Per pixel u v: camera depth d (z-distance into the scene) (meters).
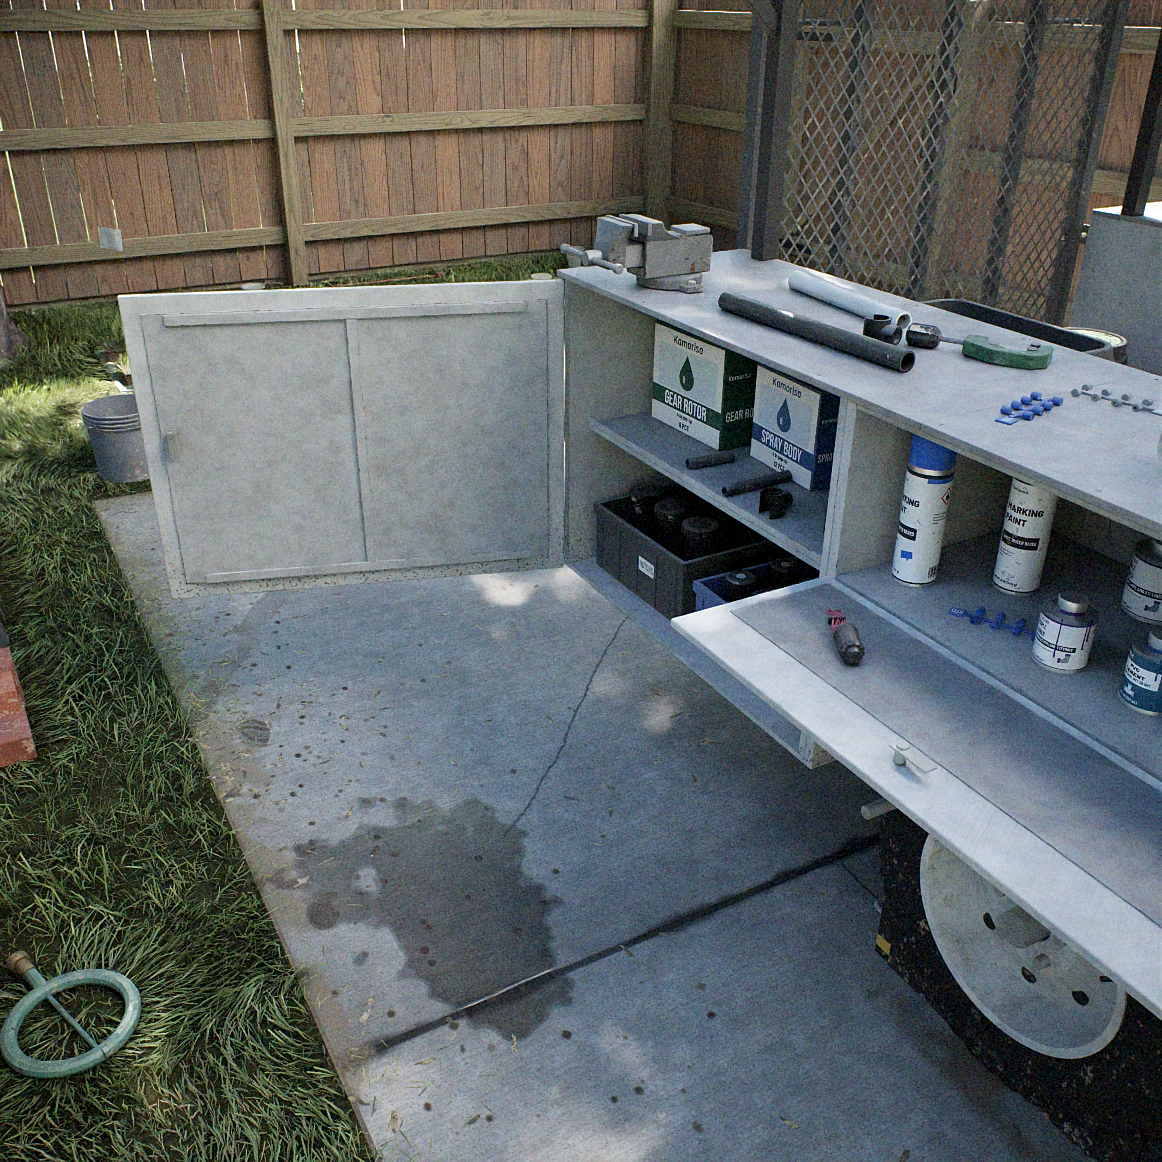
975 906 1.762
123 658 2.793
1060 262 2.968
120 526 3.472
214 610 3.012
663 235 2.046
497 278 6.381
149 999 1.857
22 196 5.535
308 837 2.213
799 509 2.002
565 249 2.097
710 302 2.010
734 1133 1.649
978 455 1.388
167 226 5.911
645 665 2.786
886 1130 1.656
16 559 3.246
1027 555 1.628
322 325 2.166
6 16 5.180
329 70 5.984
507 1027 1.814
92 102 5.518
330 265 6.410
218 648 2.840
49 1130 1.636
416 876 2.119
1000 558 1.660
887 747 1.321
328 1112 1.653
